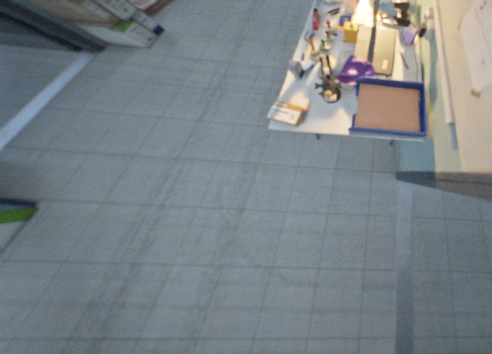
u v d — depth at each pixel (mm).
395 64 1019
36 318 919
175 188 1226
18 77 1435
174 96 1506
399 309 1081
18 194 1123
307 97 867
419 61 1049
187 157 1317
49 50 1563
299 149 1429
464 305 1124
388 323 1052
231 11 2000
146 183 1220
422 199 1367
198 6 1979
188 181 1252
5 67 1458
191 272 1055
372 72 936
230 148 1376
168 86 1538
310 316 1030
